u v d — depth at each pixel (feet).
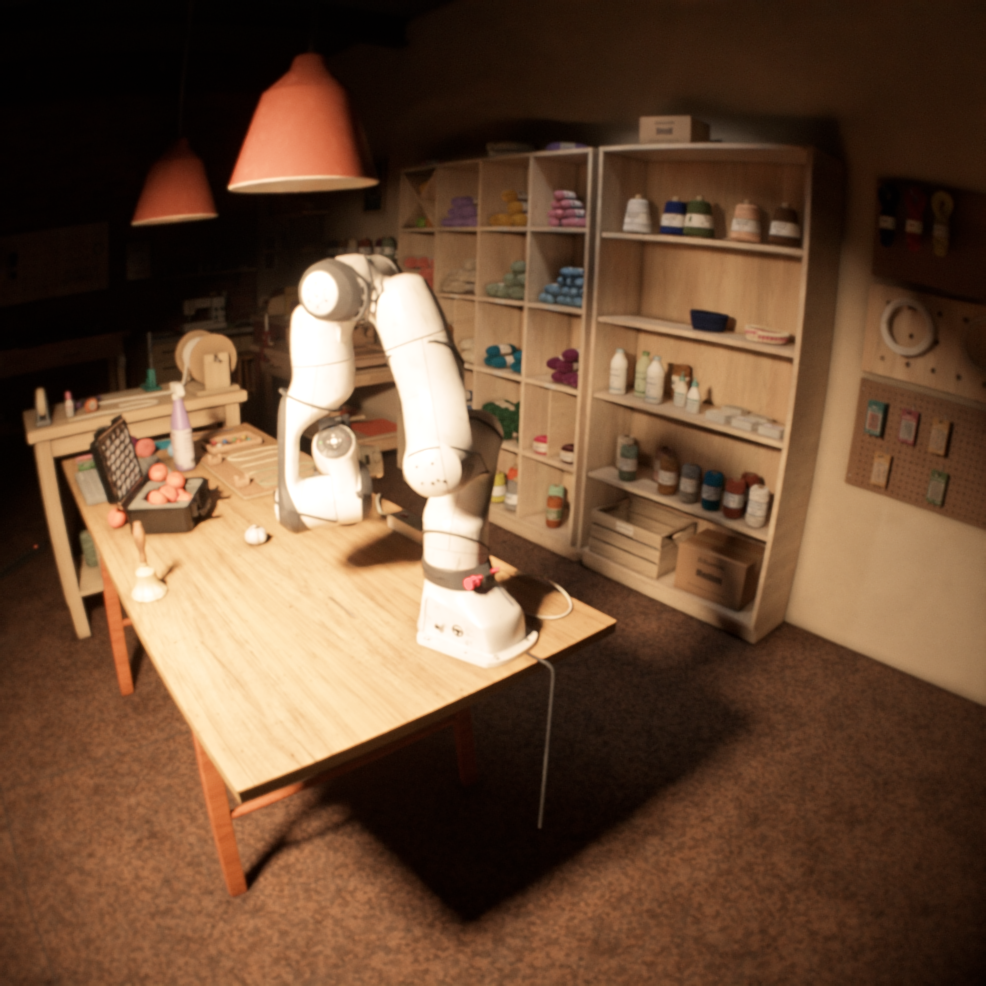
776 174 7.479
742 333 8.395
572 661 8.008
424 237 12.307
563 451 10.155
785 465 7.449
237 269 18.798
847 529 7.950
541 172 9.364
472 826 5.483
